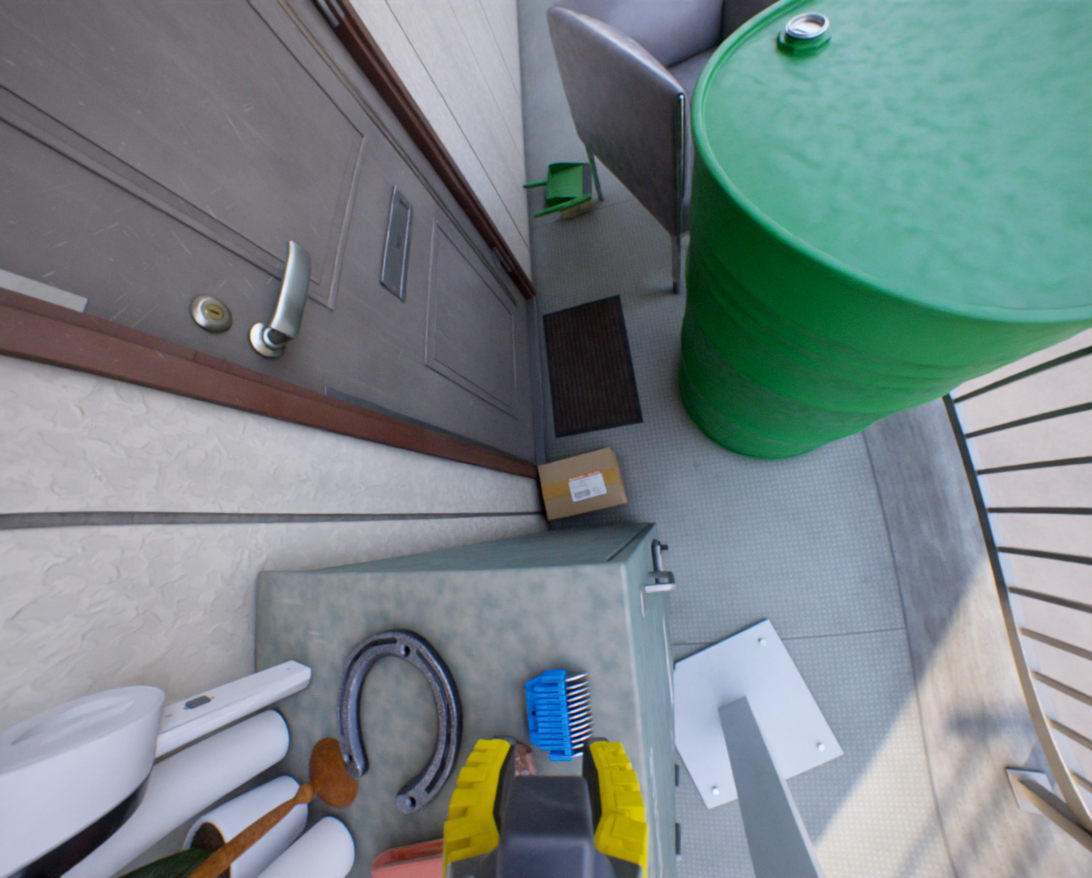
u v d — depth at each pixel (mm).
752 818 549
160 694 177
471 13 1156
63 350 198
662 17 796
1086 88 257
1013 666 761
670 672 709
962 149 277
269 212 391
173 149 288
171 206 285
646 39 833
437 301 769
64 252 220
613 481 1062
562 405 1296
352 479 461
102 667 202
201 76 314
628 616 214
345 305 511
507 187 1315
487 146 1152
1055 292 234
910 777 777
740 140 349
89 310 230
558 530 1091
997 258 252
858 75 324
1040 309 228
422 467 612
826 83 334
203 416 293
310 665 274
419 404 664
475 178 1014
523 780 85
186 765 201
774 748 882
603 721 203
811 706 880
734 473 1087
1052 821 659
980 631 801
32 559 183
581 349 1328
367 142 579
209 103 320
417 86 728
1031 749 718
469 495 750
